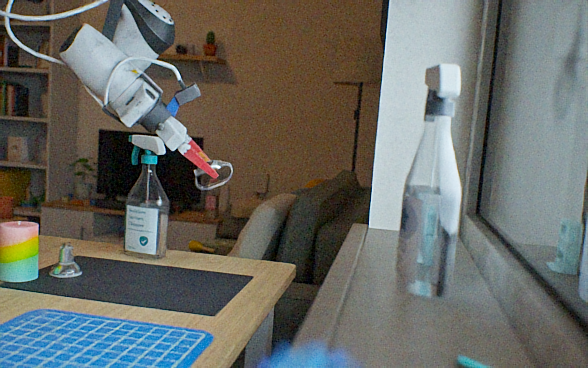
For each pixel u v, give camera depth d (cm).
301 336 51.5
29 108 393.4
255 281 114.8
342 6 348.5
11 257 102.2
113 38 104.8
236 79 365.9
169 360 74.2
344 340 51.3
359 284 70.2
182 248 337.1
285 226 176.4
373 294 66.4
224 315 93.5
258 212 173.8
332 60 352.7
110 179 369.8
